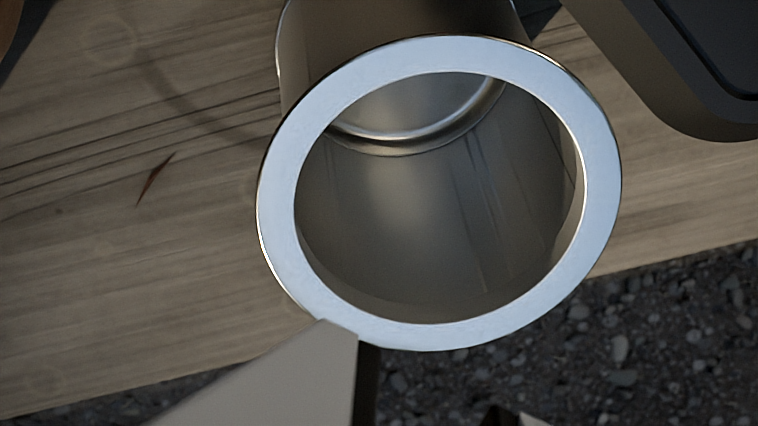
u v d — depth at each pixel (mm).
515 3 265
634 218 298
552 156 233
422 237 246
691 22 103
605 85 278
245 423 60
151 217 284
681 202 297
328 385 71
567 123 202
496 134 262
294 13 245
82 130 271
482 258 235
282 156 200
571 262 217
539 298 221
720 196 297
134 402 1258
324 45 219
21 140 271
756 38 105
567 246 216
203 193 282
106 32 260
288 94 227
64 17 257
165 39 262
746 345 1295
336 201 248
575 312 1249
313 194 241
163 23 260
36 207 280
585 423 1333
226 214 286
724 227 302
